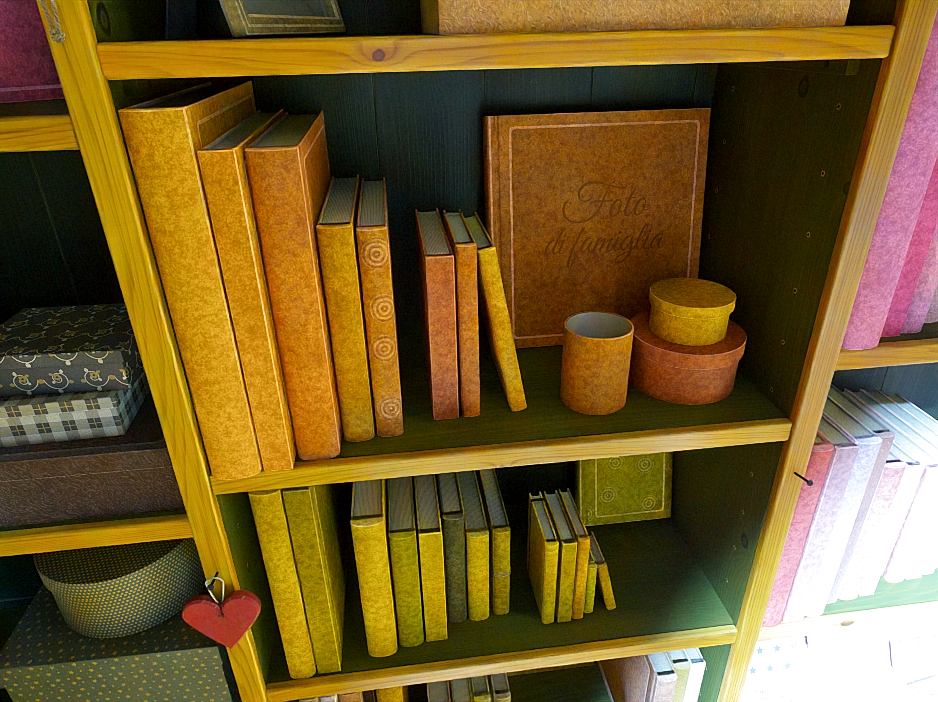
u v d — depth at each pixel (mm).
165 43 474
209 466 662
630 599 936
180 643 790
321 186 699
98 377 649
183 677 809
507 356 716
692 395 754
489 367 853
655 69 820
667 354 738
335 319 636
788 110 689
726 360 734
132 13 546
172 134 497
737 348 738
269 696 820
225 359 590
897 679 1078
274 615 902
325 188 740
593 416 742
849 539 869
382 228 605
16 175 781
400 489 866
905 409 1009
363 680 830
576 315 761
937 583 958
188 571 834
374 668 843
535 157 814
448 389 724
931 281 690
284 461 657
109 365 644
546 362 863
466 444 697
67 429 659
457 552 841
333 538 865
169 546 802
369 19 752
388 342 659
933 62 555
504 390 782
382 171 835
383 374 675
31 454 645
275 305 594
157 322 567
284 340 610
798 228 687
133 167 509
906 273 677
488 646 869
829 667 1074
